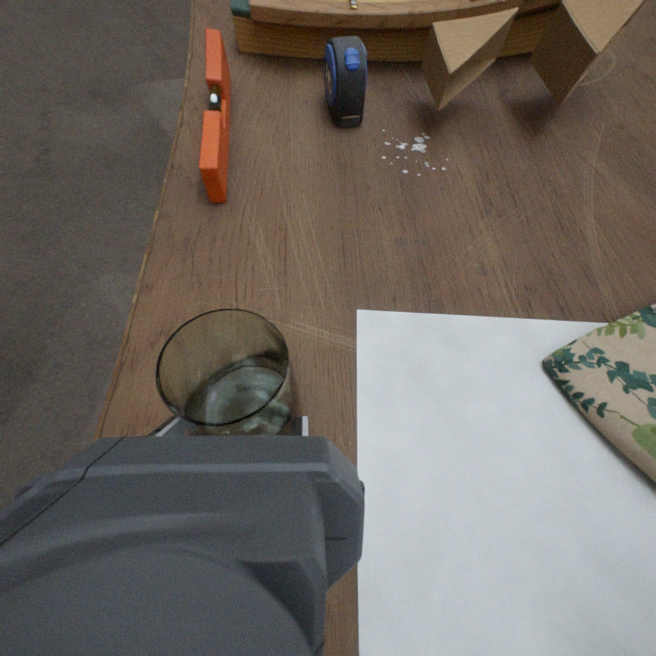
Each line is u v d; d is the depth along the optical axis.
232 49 0.493
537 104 0.472
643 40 0.517
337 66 0.384
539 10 0.493
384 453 0.245
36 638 0.061
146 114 1.877
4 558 0.099
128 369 0.265
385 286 0.317
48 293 1.326
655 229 0.368
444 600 0.209
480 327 0.301
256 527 0.102
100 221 1.510
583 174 0.409
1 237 1.430
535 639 0.208
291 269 0.320
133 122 1.838
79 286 1.349
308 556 0.094
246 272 0.315
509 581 0.216
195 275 0.310
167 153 1.750
